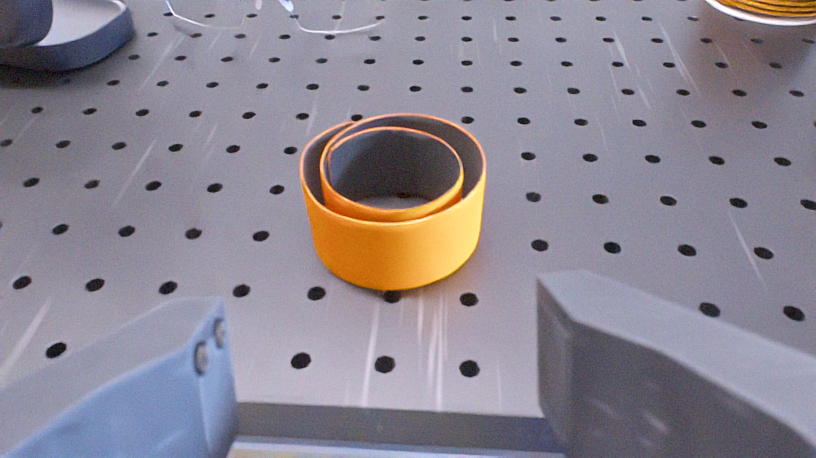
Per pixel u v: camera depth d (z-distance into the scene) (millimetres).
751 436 62
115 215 223
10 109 277
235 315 187
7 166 246
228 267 202
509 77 289
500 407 162
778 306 185
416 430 173
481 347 177
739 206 224
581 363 85
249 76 295
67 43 292
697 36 314
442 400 164
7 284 199
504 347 176
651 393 76
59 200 230
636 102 270
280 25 335
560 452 176
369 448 210
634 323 81
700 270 197
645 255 202
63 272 202
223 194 230
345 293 193
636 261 200
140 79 295
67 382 74
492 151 246
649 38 314
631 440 80
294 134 258
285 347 178
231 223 218
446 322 183
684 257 201
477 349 176
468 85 284
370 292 193
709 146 245
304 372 172
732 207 218
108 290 196
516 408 162
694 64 293
